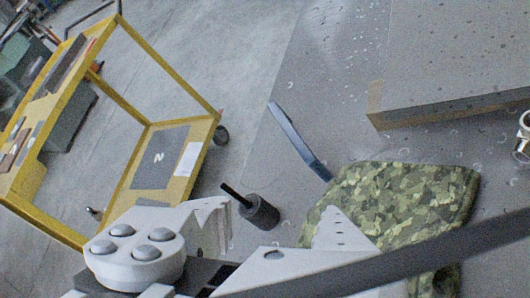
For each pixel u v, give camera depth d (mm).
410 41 369
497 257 241
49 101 1373
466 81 305
